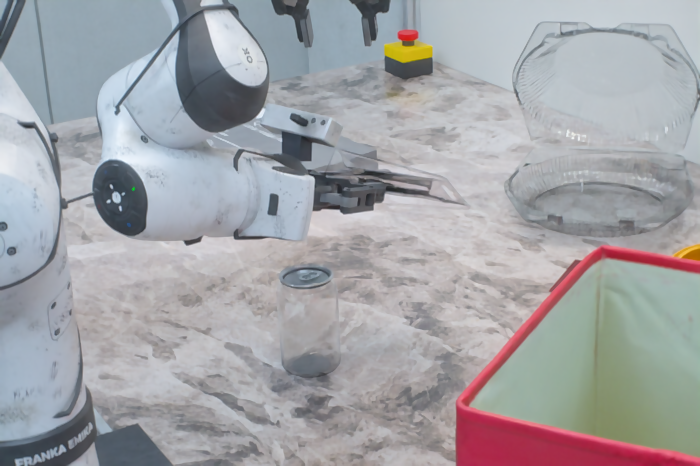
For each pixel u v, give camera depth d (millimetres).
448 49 2538
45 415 1023
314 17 3287
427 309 1592
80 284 1699
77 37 3173
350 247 1773
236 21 1210
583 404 1067
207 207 1225
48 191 918
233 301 1634
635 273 1042
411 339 1523
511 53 2362
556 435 802
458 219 1848
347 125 2250
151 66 1206
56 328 1005
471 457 841
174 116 1199
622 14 2079
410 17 2588
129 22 3229
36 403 1015
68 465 1050
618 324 1064
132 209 1185
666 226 1795
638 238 1762
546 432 804
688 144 2015
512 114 2268
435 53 2582
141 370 1481
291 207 1265
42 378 1010
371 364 1472
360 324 1563
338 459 1297
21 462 1020
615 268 1050
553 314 976
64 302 1004
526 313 1572
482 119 2250
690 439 1067
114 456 1252
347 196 1347
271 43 3451
